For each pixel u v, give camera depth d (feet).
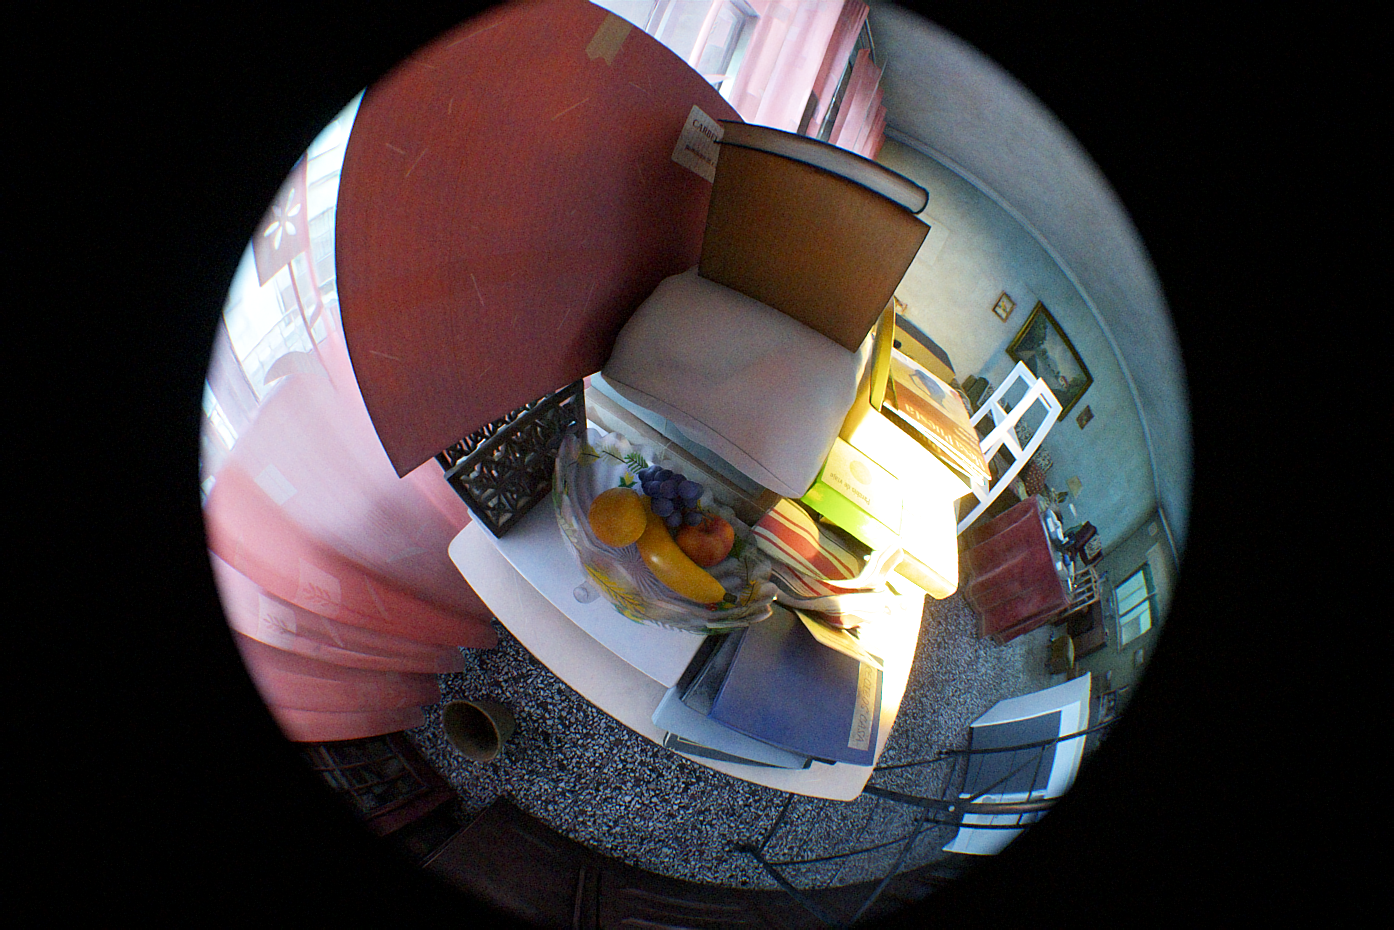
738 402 0.743
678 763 2.102
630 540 0.815
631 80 0.224
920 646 3.476
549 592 0.866
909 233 0.395
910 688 2.958
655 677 0.778
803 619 0.907
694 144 0.521
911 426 1.166
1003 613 3.239
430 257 0.263
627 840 1.157
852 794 0.622
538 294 0.544
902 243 0.425
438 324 0.362
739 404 0.743
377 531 0.820
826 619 1.051
